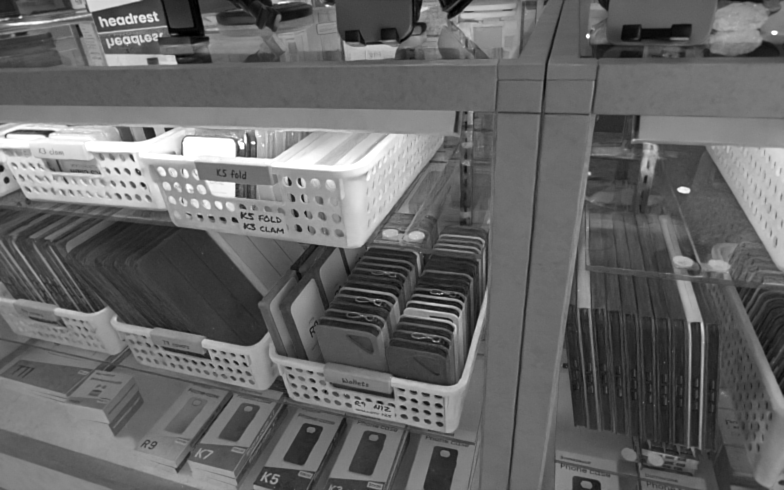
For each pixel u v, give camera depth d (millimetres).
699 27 337
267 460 853
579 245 635
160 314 700
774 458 507
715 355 501
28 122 519
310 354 658
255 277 799
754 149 476
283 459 853
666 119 335
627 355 534
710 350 500
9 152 647
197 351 681
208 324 715
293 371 647
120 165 578
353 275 660
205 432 944
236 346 660
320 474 855
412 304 630
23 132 616
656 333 506
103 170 591
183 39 538
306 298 652
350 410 658
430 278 676
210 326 716
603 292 545
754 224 467
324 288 697
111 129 608
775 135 316
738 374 607
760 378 541
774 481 519
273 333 636
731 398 625
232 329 742
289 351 663
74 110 495
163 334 691
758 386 558
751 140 320
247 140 549
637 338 516
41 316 776
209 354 714
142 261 676
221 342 670
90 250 718
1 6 1317
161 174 526
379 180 511
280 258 857
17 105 519
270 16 571
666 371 527
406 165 582
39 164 636
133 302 710
